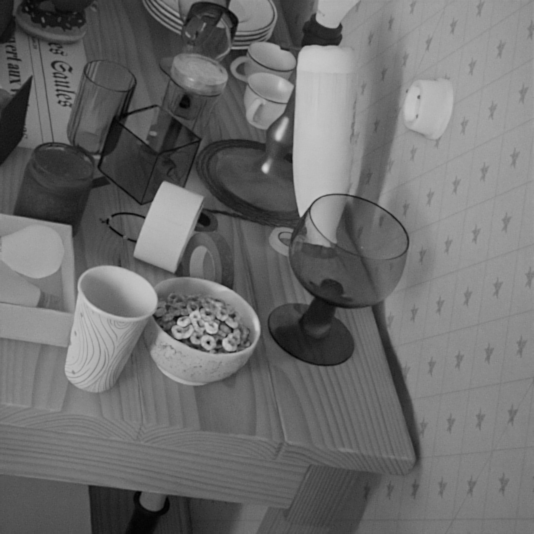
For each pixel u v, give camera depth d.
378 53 1.953
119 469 1.590
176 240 1.642
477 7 1.681
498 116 1.584
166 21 2.126
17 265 1.582
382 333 1.785
